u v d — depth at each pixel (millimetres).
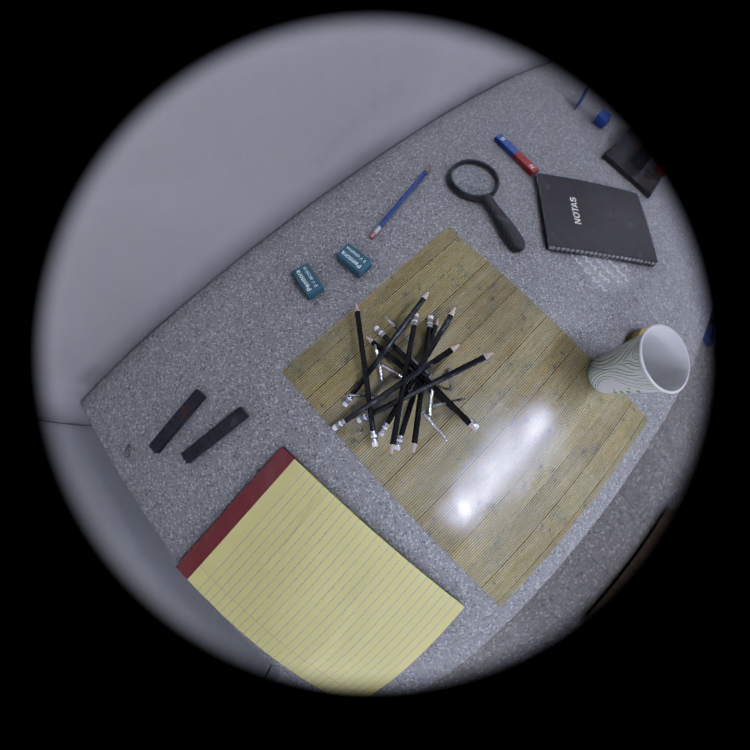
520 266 437
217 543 338
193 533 347
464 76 466
